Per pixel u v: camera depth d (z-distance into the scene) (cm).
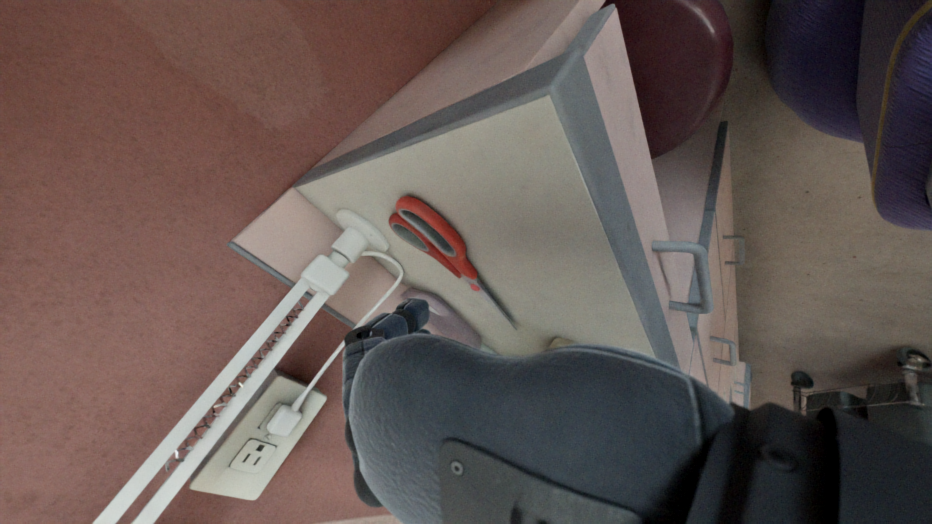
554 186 14.9
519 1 39.2
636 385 5.4
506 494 5.6
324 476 41.6
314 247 38.1
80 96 25.9
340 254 33.0
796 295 115.3
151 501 23.2
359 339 12.5
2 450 23.7
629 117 21.1
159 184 29.4
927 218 40.9
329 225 39.3
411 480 6.9
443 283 36.9
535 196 16.2
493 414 6.0
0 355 23.6
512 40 22.2
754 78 72.7
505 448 5.7
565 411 5.4
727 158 72.4
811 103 58.0
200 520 32.4
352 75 42.6
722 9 40.7
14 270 23.9
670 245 25.3
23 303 24.2
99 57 26.6
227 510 34.0
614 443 5.0
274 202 35.2
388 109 36.5
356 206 30.9
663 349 25.0
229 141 33.1
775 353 147.8
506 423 5.8
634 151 22.1
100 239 26.9
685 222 58.2
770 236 101.9
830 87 54.9
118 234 27.7
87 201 26.3
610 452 5.0
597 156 14.1
